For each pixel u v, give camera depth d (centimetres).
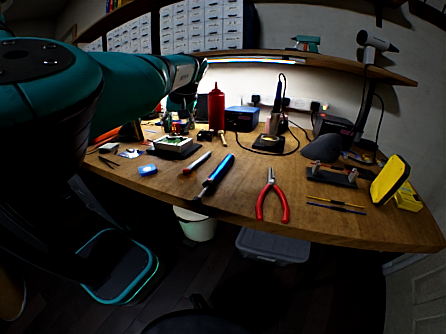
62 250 36.2
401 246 14.2
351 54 35.6
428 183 45.6
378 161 36.7
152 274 61.3
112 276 50.9
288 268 78.3
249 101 62.8
